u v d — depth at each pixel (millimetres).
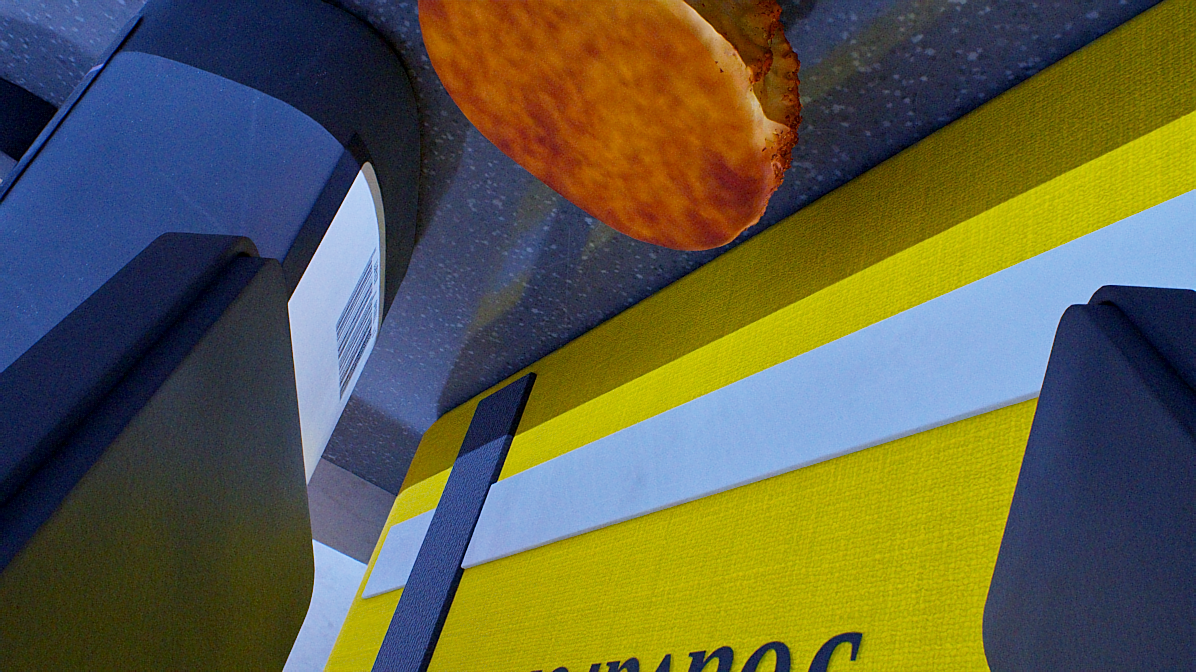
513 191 242
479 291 282
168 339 58
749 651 153
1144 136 142
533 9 159
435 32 176
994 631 78
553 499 234
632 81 158
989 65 176
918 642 128
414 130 221
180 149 180
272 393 70
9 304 161
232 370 63
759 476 173
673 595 177
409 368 332
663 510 195
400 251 246
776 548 161
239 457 65
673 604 176
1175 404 55
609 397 241
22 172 177
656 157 167
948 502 136
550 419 264
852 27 178
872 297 175
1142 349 61
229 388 63
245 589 67
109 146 178
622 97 162
